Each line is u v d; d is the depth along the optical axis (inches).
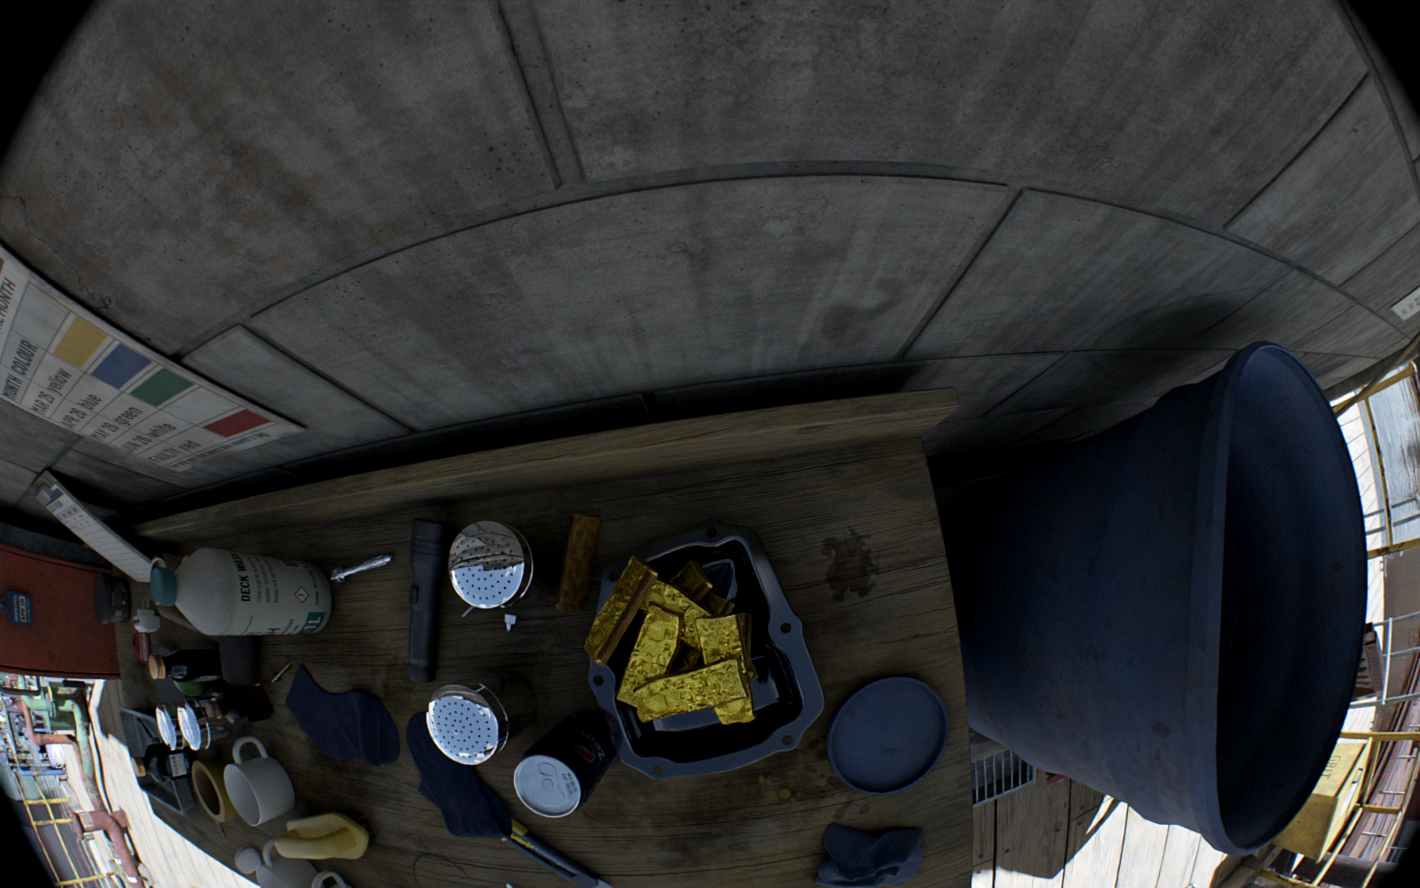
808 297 11.47
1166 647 10.01
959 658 16.24
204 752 13.72
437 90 4.35
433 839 14.13
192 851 32.30
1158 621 10.63
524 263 8.52
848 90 5.56
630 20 4.13
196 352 7.04
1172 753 8.93
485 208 6.93
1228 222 7.27
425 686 15.86
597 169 6.63
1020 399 22.45
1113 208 7.82
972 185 7.67
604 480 17.67
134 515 15.72
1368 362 21.35
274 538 17.15
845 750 15.37
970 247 9.69
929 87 5.40
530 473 15.27
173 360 6.89
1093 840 40.07
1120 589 12.86
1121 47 3.64
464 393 13.40
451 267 8.03
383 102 4.15
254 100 2.92
